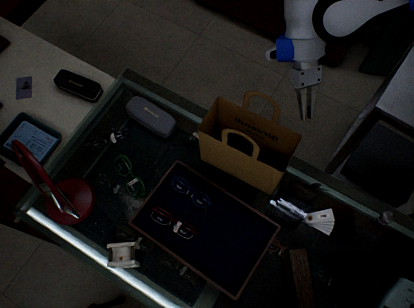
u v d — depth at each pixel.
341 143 1.899
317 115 2.120
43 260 1.834
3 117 1.281
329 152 2.031
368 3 0.639
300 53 0.801
